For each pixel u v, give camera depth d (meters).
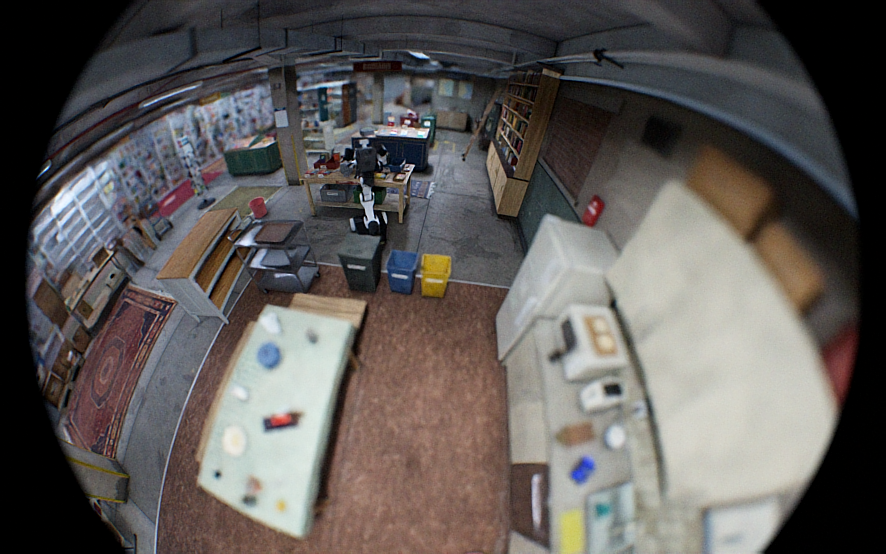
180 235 2.997
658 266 0.857
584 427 1.047
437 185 4.913
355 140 4.698
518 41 2.381
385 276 2.980
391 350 2.318
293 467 0.918
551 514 0.794
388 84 14.806
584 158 2.026
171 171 4.067
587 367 1.176
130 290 1.892
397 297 2.782
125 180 2.410
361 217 3.477
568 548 0.620
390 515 1.269
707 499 0.256
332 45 2.150
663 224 0.826
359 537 1.085
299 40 1.534
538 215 3.242
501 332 2.392
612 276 1.214
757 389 0.267
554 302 1.570
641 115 1.147
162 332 1.740
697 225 0.623
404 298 2.785
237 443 0.888
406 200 3.980
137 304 1.807
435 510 1.343
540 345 1.527
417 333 2.493
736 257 0.435
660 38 0.680
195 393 1.478
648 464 0.797
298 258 2.336
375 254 2.479
